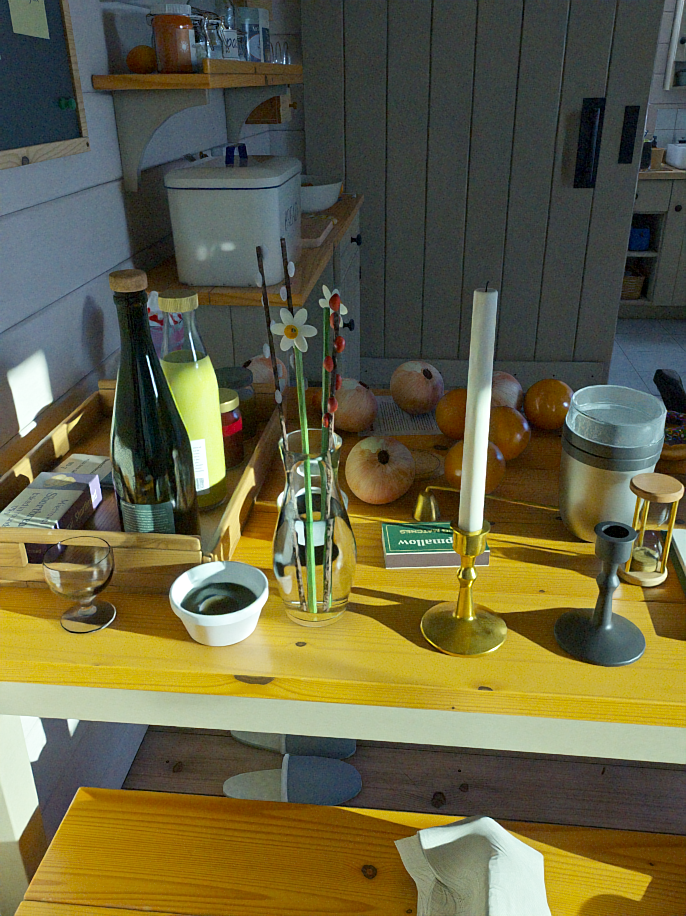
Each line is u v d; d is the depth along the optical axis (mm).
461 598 755
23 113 1072
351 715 799
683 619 788
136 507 835
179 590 781
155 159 1605
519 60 2472
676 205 4059
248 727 821
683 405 1196
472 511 707
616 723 766
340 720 803
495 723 783
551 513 981
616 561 708
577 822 1455
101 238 1356
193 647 759
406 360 2918
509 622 787
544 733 781
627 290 4350
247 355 1470
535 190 2630
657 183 4044
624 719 697
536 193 2633
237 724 821
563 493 903
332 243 1813
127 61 1360
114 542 814
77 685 750
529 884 778
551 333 2833
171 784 1544
